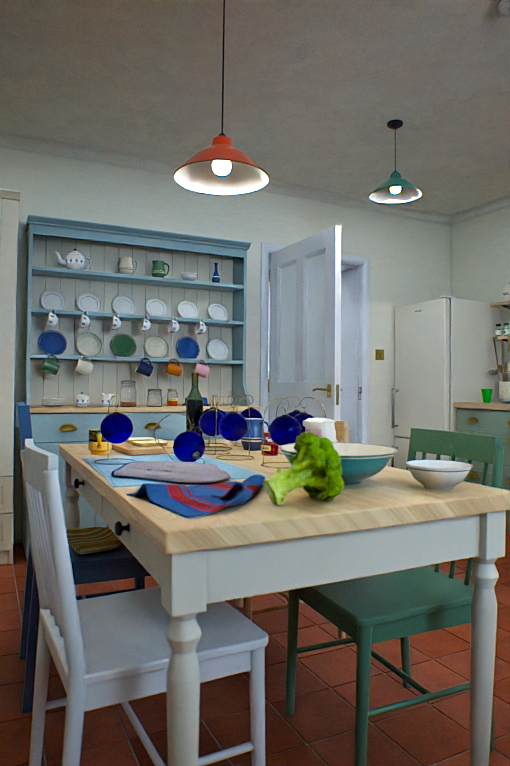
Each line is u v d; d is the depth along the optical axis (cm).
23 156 356.8
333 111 318.3
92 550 181.4
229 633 124.8
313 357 380.1
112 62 269.8
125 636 122.4
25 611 202.1
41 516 113.9
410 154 375.9
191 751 96.5
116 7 228.8
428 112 316.9
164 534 93.0
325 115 323.3
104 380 376.7
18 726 160.2
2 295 309.0
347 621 141.4
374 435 476.2
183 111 319.9
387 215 485.0
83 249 371.4
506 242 460.6
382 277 481.8
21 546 346.3
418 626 141.7
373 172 409.3
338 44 254.1
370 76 280.7
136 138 355.7
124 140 358.6
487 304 449.3
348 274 489.7
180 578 95.4
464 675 193.0
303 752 151.1
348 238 466.7
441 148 365.1
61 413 329.0
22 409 168.7
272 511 108.2
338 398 355.2
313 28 242.6
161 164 393.6
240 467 166.0
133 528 127.5
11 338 310.9
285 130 343.4
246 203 426.0
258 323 429.4
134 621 130.5
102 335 376.4
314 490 121.6
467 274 498.8
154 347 389.6
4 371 309.2
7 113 320.6
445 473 127.4
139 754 149.3
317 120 329.6
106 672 106.8
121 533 129.4
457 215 503.4
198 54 263.3
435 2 223.3
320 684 187.6
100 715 167.4
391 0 223.0
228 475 142.0
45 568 126.3
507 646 214.9
